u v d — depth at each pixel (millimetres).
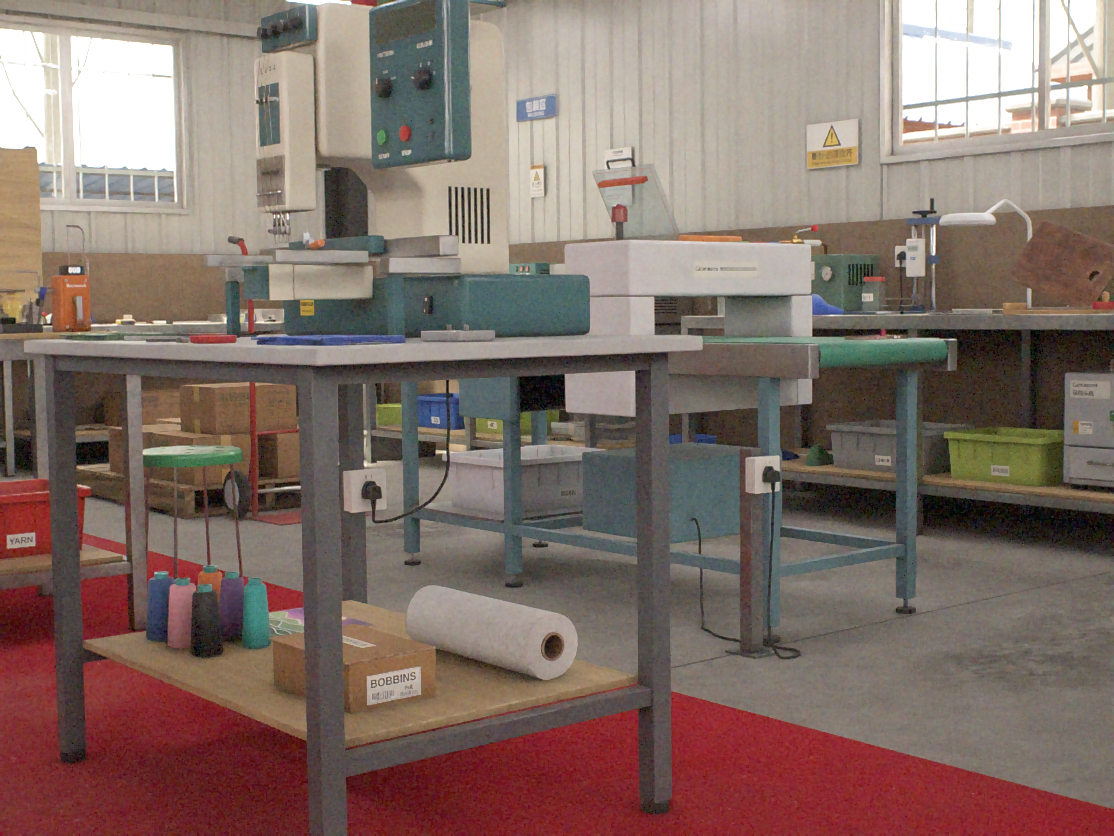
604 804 2597
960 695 3291
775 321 4504
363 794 2667
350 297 2657
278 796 2661
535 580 4751
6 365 7957
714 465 4305
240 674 2594
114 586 4729
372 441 8432
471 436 7705
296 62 2520
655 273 4102
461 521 4821
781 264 4412
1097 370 5783
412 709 2354
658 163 7788
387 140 2438
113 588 4694
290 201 2526
